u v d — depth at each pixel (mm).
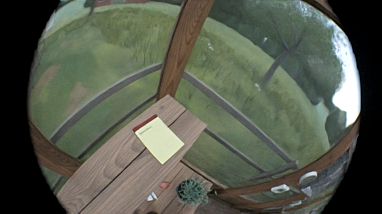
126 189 210
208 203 1222
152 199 536
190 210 578
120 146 287
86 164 187
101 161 225
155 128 369
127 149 292
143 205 495
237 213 1140
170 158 330
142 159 293
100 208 116
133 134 331
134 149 302
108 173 214
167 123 406
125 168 259
